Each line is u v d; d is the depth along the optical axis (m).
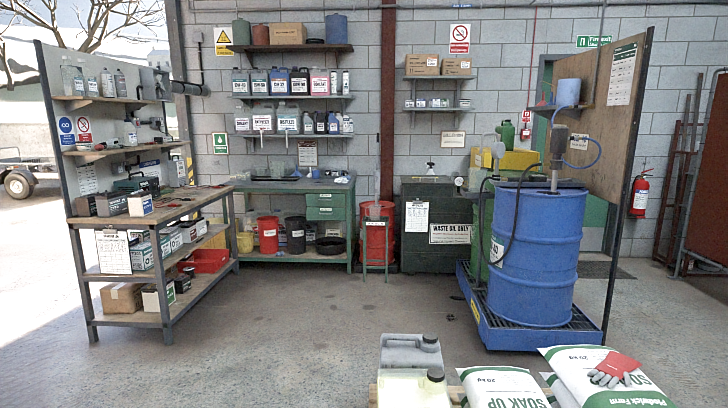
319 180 4.015
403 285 3.658
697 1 3.731
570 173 2.950
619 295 3.447
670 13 3.790
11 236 5.180
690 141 4.051
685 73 3.905
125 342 2.738
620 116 2.319
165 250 2.892
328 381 2.331
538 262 2.458
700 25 3.798
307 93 3.931
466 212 3.698
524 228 2.453
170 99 3.496
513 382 1.716
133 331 2.878
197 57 4.147
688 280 3.760
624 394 1.453
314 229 4.275
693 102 3.963
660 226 4.187
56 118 2.428
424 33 3.961
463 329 2.899
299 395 2.214
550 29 3.885
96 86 2.576
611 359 1.634
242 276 3.869
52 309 3.210
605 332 2.484
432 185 3.649
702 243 3.482
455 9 3.893
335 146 4.279
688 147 4.066
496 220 2.646
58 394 2.225
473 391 1.691
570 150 2.954
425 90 4.091
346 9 3.939
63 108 2.481
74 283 3.712
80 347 2.679
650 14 3.802
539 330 2.509
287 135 3.967
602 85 2.520
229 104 4.241
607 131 2.456
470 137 4.172
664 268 4.058
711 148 3.398
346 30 3.838
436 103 3.865
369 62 4.056
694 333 2.842
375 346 2.686
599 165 2.544
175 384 2.307
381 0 3.914
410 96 4.112
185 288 3.122
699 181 3.525
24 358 2.558
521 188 2.649
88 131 2.687
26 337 2.802
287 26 3.773
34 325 2.963
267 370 2.433
